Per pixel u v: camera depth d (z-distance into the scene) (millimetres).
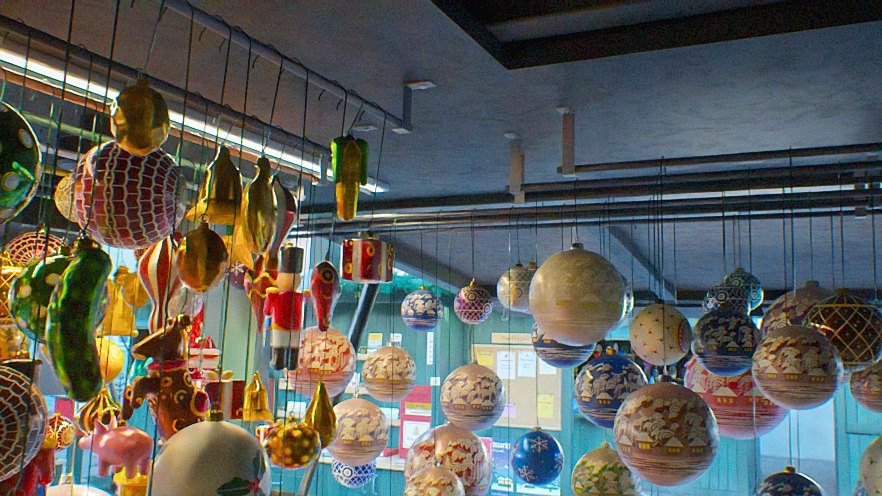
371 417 1038
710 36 577
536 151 918
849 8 539
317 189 1189
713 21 577
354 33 574
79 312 373
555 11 578
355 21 552
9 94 745
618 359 841
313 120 809
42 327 485
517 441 879
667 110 744
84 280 375
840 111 734
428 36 577
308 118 802
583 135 842
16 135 323
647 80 661
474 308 989
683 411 657
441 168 1022
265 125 701
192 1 526
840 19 540
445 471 997
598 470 886
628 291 988
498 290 1054
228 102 753
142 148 413
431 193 1199
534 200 916
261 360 1363
